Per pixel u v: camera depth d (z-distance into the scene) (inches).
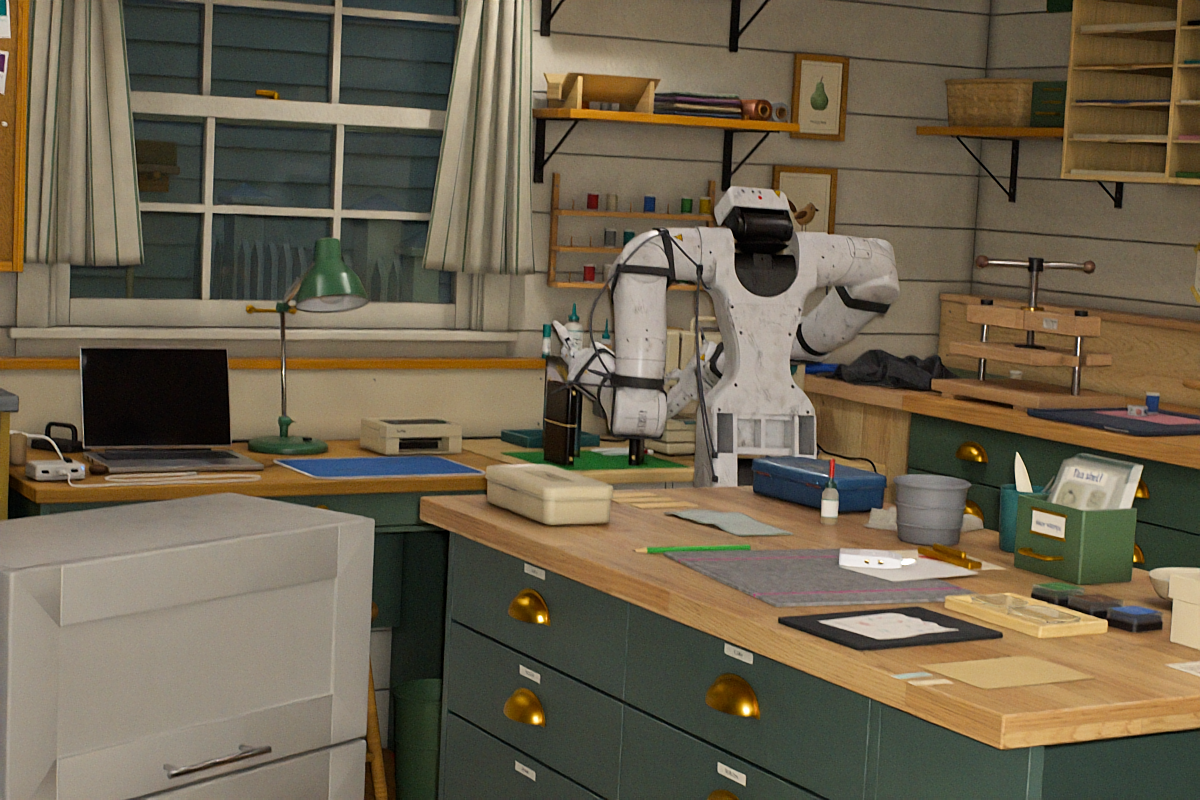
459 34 192.00
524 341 201.19
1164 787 97.01
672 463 185.20
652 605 101.56
